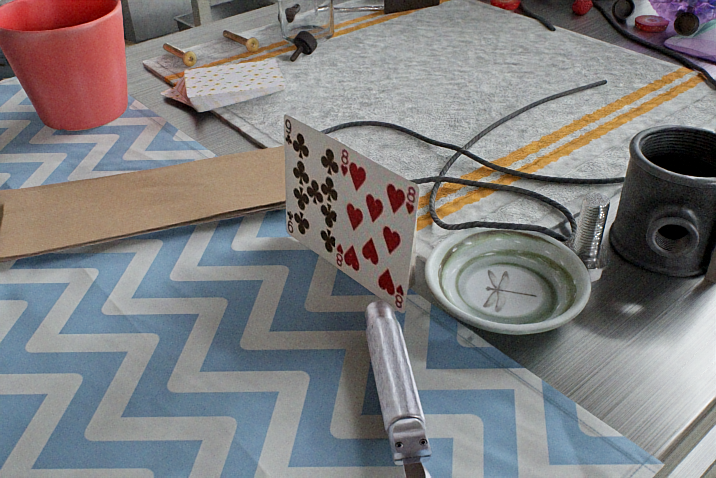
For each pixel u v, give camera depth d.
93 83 0.596
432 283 0.411
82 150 0.596
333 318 0.422
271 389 0.379
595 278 0.443
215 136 0.611
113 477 0.338
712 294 0.432
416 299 0.434
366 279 0.438
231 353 0.402
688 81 0.663
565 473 0.333
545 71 0.690
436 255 0.434
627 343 0.401
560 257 0.435
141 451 0.350
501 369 0.386
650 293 0.434
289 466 0.340
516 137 0.586
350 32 0.788
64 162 0.580
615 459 0.338
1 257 0.465
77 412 0.370
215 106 0.638
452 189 0.525
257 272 0.459
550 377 0.382
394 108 0.635
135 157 0.584
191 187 0.524
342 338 0.409
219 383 0.384
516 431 0.353
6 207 0.511
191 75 0.663
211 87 0.640
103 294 0.446
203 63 0.729
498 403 0.367
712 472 1.314
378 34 0.781
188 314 0.429
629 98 0.638
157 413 0.368
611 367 0.387
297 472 0.337
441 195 0.519
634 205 0.441
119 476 0.338
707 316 0.416
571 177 0.535
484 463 0.339
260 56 0.740
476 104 0.637
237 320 0.423
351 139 0.591
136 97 0.678
